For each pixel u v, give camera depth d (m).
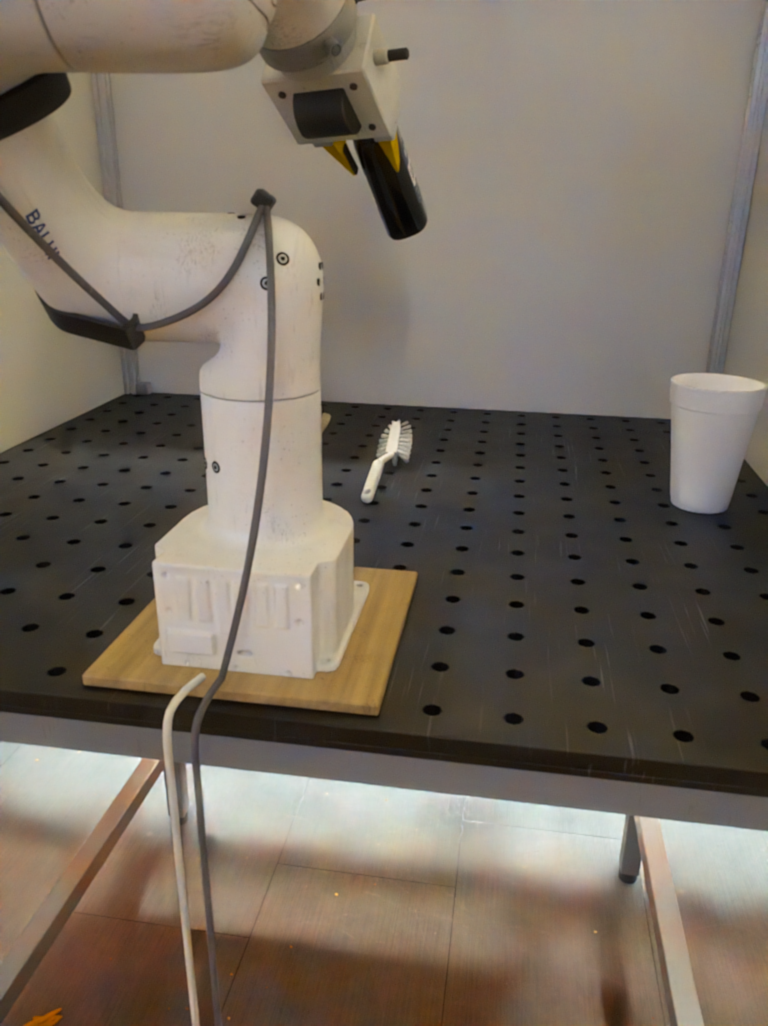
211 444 0.532
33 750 1.807
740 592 0.676
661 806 0.494
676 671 0.560
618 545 0.765
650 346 1.183
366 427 1.146
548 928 1.385
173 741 0.534
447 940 1.359
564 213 1.138
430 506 0.855
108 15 0.315
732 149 1.079
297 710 0.511
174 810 0.506
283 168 1.175
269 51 0.568
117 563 0.711
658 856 1.253
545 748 0.480
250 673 0.533
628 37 1.052
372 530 0.790
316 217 1.192
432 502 0.866
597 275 1.160
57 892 1.172
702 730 0.498
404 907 1.421
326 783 1.719
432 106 1.116
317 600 0.524
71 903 1.173
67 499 0.858
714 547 0.764
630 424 1.183
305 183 1.178
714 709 0.519
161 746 0.537
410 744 0.493
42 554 0.727
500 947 1.348
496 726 0.499
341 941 1.354
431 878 1.483
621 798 0.496
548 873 1.498
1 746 1.819
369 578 0.670
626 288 1.160
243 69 1.137
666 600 0.660
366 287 1.216
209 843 1.555
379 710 0.509
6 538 0.759
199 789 0.489
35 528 0.783
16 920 1.384
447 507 0.853
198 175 1.197
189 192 1.207
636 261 1.146
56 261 0.432
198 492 0.885
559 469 0.982
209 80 1.149
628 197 1.119
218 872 1.489
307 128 0.627
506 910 1.418
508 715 0.512
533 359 1.216
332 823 1.610
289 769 0.528
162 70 0.346
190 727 0.515
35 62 0.340
